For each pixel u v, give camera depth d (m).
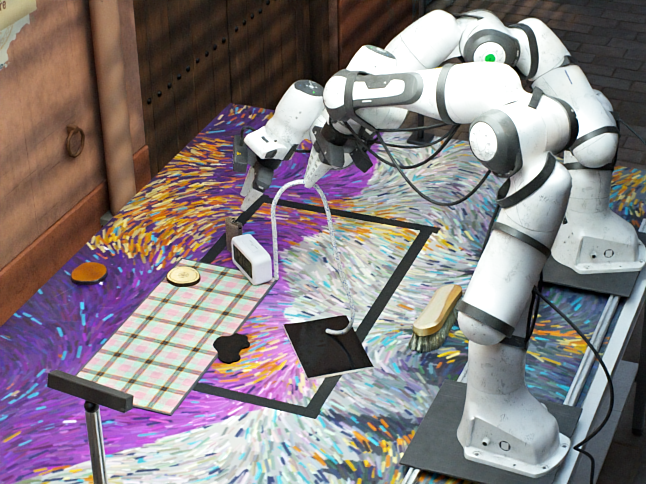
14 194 4.028
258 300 3.481
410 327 3.383
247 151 3.405
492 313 2.722
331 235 3.216
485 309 2.724
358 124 2.967
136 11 4.620
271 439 3.049
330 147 3.072
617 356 3.280
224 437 3.057
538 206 2.650
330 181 3.972
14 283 4.091
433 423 3.042
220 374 3.242
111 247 3.702
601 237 3.497
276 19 5.590
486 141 2.618
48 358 3.304
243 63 5.397
